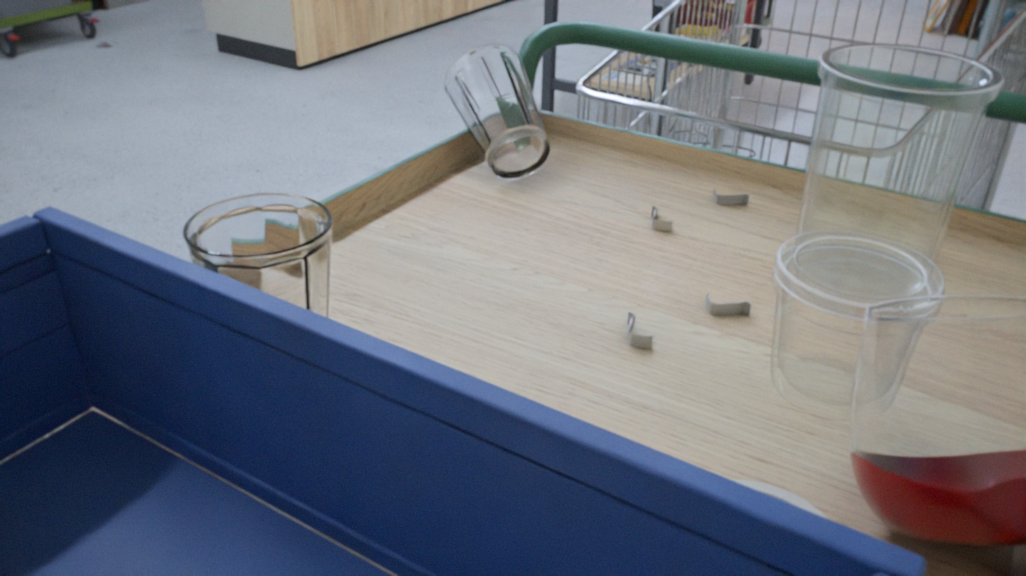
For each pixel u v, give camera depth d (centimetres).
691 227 68.8
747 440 46.8
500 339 54.7
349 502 37.1
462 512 33.1
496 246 65.4
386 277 61.1
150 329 40.0
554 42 82.8
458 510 33.2
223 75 389.7
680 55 79.7
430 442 32.3
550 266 62.9
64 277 42.4
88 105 352.3
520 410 29.4
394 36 446.3
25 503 40.1
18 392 42.6
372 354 32.2
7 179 288.7
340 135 329.1
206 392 39.7
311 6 388.7
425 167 75.1
